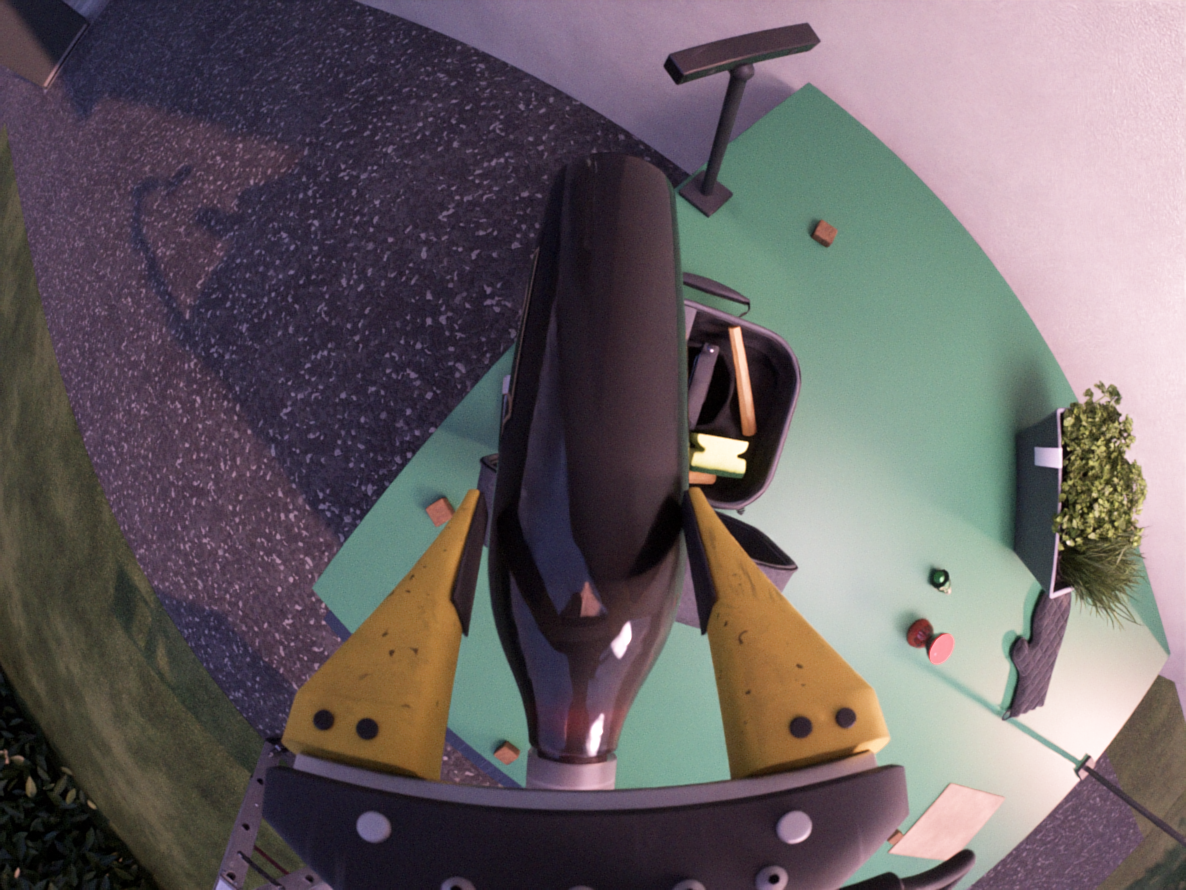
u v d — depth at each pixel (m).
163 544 1.639
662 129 1.234
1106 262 0.389
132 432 1.640
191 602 1.634
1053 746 0.614
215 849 1.780
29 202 1.792
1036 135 0.358
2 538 1.930
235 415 1.560
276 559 1.566
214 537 1.597
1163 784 1.182
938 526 0.639
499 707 0.712
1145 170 0.244
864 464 0.648
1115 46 0.181
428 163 1.453
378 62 1.454
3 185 1.869
